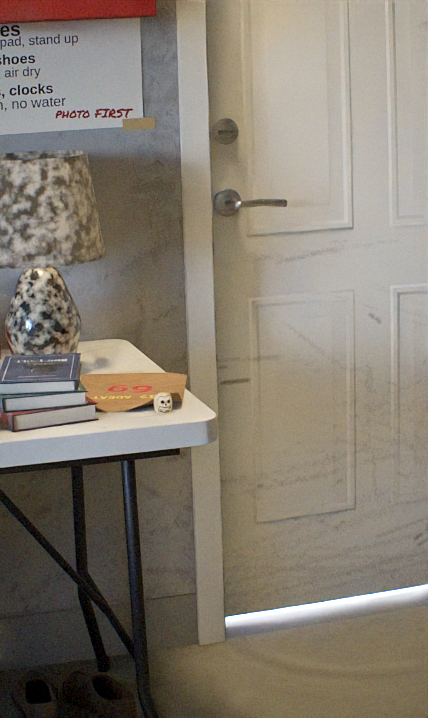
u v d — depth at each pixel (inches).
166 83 120.30
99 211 120.84
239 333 131.19
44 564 125.68
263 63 126.65
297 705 118.71
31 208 106.55
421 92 131.62
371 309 134.64
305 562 137.95
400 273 134.79
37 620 126.57
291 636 132.70
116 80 118.85
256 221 129.48
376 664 125.98
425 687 120.94
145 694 103.78
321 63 128.17
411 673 123.81
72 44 117.11
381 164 132.02
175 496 128.08
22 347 110.90
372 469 138.06
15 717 117.40
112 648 129.29
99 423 97.31
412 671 124.20
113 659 128.68
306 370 133.75
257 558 136.32
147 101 120.13
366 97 130.26
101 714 115.74
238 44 125.68
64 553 126.04
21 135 117.54
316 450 135.71
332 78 128.88
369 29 129.01
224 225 128.70
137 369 112.05
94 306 122.38
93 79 118.25
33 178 106.38
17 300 111.01
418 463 139.29
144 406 101.29
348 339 134.41
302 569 138.00
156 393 104.47
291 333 132.56
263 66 126.71
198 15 119.35
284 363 132.95
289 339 132.62
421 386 137.69
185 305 124.79
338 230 132.06
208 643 131.44
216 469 128.15
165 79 120.20
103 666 125.92
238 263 129.82
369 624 134.70
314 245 131.65
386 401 137.03
